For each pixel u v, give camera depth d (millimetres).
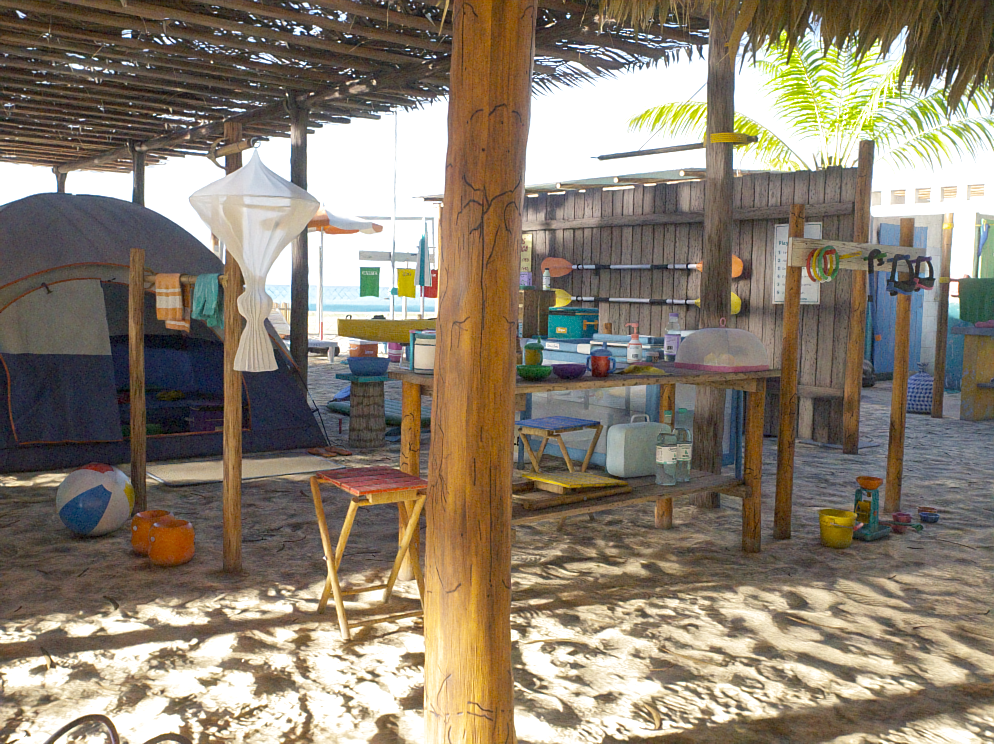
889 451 4706
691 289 7466
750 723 2358
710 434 4566
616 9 3010
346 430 6981
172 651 2740
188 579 3415
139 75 7322
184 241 6212
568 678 2611
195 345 7611
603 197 8172
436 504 1915
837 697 2519
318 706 2402
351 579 3456
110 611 3065
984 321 8073
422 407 7791
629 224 7901
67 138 10762
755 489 3913
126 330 7528
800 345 6729
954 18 3792
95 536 3949
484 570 1887
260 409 6101
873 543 4106
